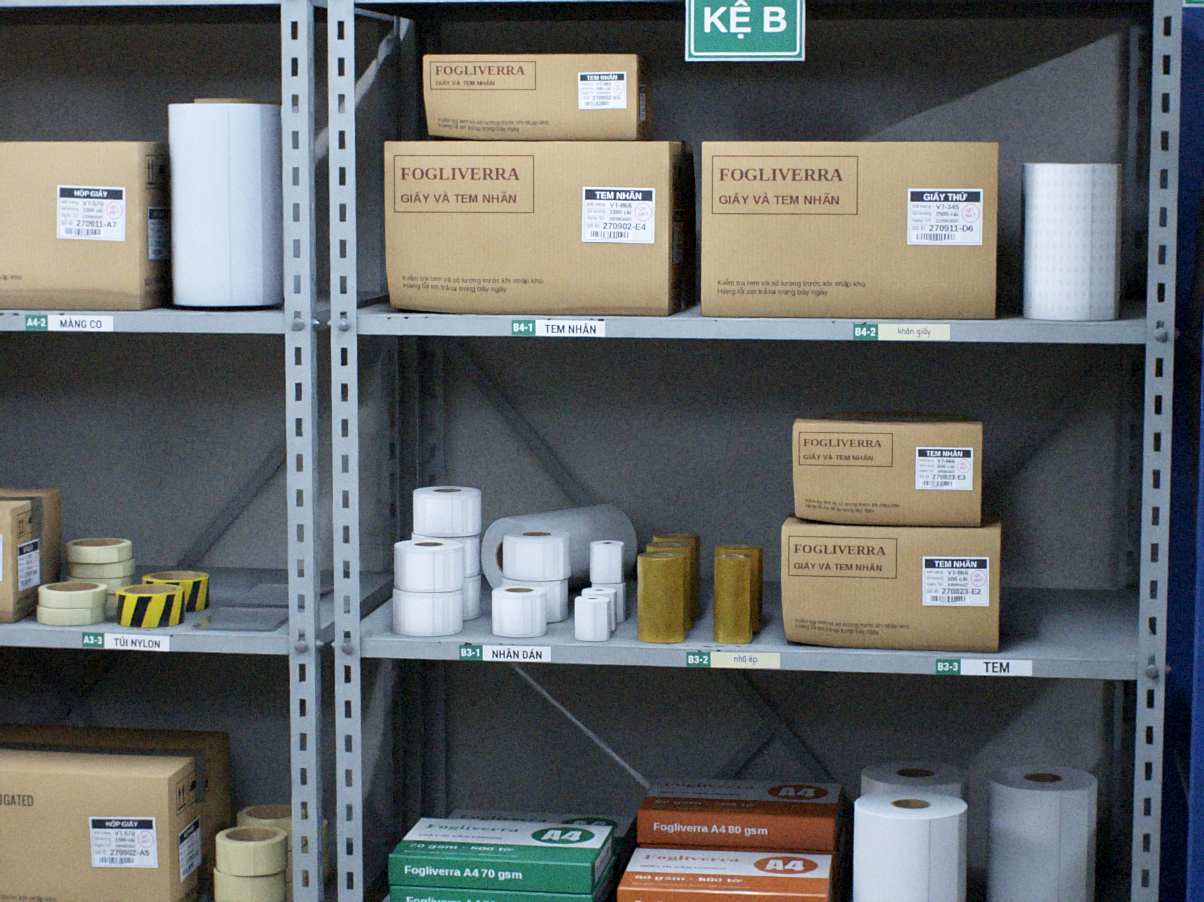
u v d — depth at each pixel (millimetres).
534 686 4269
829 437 3590
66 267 3702
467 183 3608
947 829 3628
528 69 3607
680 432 4185
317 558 3694
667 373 4177
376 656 3677
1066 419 4093
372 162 4207
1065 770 3891
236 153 3657
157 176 3763
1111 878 4102
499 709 4282
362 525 4280
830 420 3656
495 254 3613
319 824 3731
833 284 3546
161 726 4371
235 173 3660
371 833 4339
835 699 4198
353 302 3618
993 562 3556
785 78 4095
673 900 3679
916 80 4065
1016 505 4120
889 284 3535
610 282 3592
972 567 3561
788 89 4096
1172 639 4024
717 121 4118
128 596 3750
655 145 3560
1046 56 4032
